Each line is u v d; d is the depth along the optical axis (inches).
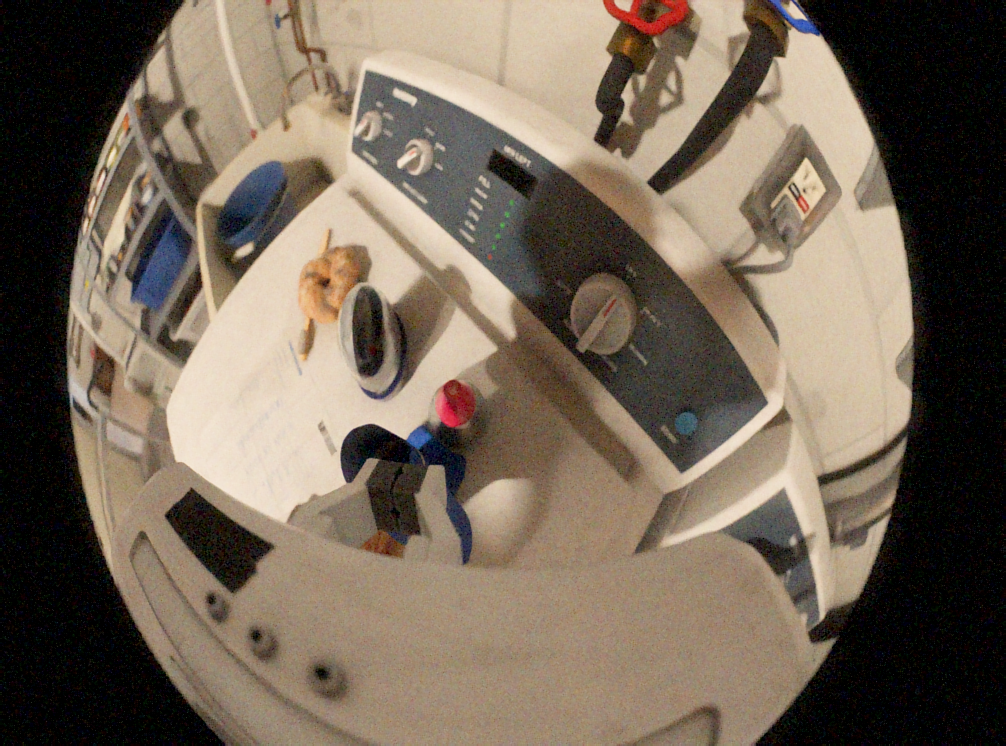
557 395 13.04
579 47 9.24
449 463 10.42
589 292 9.39
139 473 27.14
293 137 27.18
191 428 9.59
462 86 10.06
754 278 9.64
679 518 11.06
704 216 10.44
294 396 11.11
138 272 20.71
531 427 11.61
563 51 9.93
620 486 11.01
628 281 9.27
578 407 12.93
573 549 10.11
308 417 10.90
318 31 18.78
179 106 13.87
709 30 4.24
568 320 11.42
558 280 10.96
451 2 10.68
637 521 11.34
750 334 7.22
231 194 22.16
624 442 12.21
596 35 8.19
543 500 10.71
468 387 9.00
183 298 39.01
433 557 2.33
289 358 11.63
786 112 3.64
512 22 10.11
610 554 10.83
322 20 16.76
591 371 11.66
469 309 14.06
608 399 11.72
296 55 25.71
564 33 9.09
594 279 9.40
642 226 8.25
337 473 10.34
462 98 9.90
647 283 8.85
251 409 10.62
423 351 12.28
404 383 11.79
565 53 9.95
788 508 5.75
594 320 9.30
